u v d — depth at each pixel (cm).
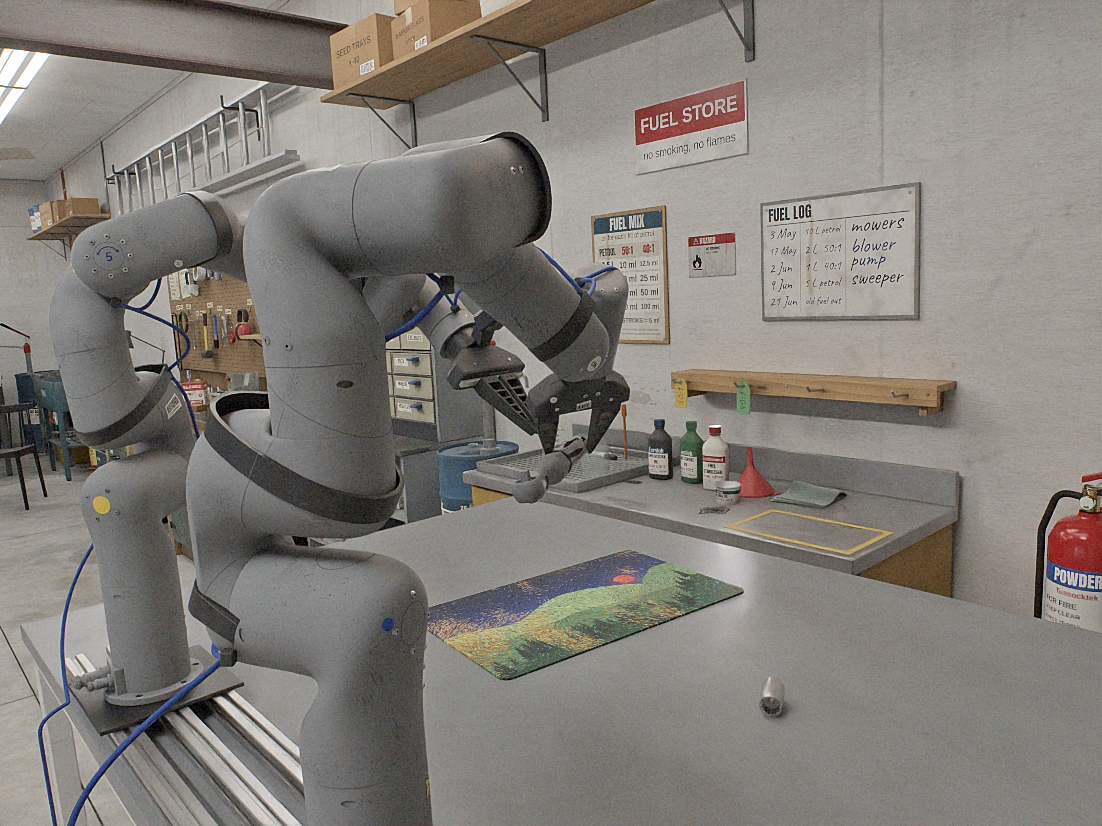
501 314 80.2
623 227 258.7
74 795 146.2
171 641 106.3
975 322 182.9
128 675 104.3
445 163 54.6
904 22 185.5
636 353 263.0
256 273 54.5
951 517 186.5
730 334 234.2
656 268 250.7
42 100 582.3
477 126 309.2
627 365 266.7
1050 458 174.9
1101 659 109.6
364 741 57.1
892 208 192.6
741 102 220.3
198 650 119.6
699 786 86.7
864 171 197.6
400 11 286.8
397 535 186.7
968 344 184.7
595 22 250.7
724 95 224.1
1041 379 174.1
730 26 220.2
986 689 103.5
